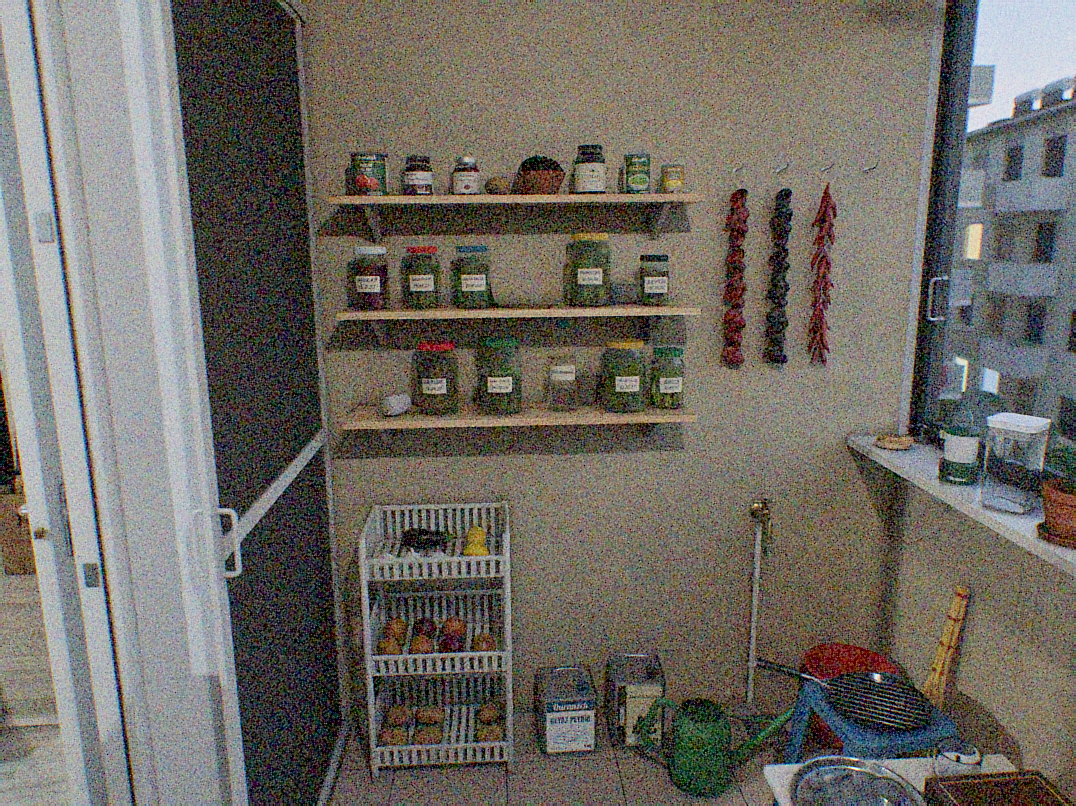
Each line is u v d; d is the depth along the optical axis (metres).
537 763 2.321
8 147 1.382
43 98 1.205
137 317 1.330
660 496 2.442
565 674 2.439
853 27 2.191
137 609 1.436
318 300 2.175
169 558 1.420
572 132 2.206
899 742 1.738
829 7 2.177
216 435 1.452
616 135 2.214
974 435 1.917
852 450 2.447
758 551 2.477
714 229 2.283
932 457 2.185
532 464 2.397
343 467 2.366
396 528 2.392
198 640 1.455
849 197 2.287
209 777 1.514
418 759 2.344
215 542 1.352
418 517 2.411
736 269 2.262
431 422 2.120
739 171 2.254
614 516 2.447
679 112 2.211
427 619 2.361
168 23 1.199
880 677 1.968
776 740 2.414
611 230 2.267
